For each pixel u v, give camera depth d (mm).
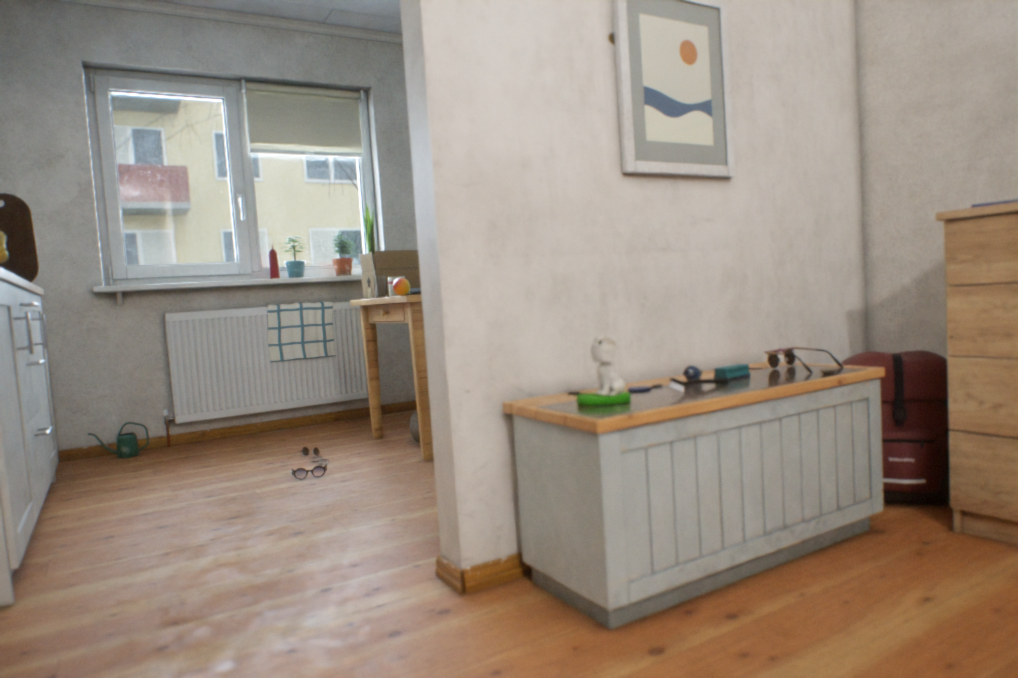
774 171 2188
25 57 3466
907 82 2248
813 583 1579
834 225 2349
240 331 3937
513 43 1696
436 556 1910
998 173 2042
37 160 3506
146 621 1607
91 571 1956
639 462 1427
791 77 2220
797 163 2244
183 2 3777
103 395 3683
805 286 2278
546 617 1504
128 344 3738
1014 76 1981
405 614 1564
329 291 4287
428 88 1585
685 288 2005
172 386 3768
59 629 1590
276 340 4029
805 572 1642
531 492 1621
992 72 2029
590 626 1450
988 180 2068
